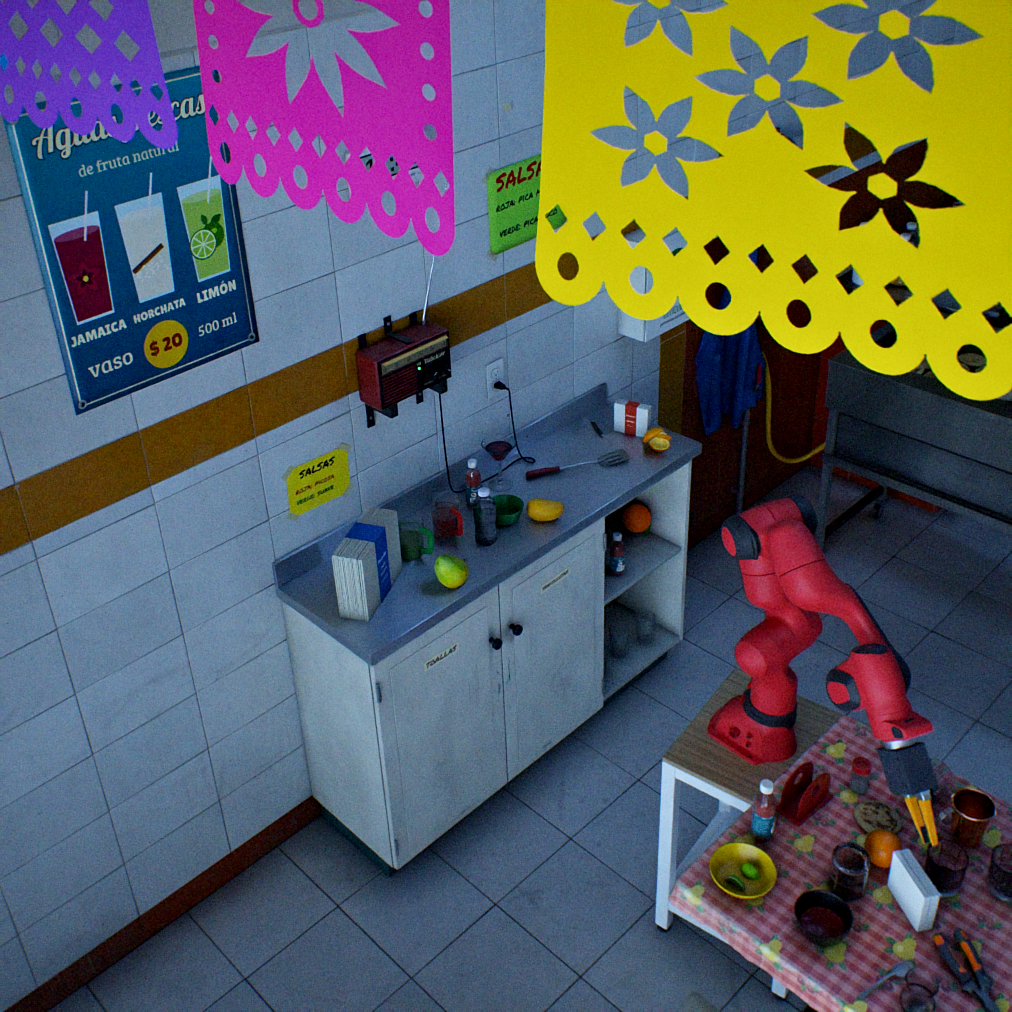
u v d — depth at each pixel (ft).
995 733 12.389
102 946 10.397
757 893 7.933
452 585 10.129
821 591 7.950
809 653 13.661
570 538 11.079
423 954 10.467
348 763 10.764
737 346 14.280
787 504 8.472
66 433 8.459
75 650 9.142
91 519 8.849
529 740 11.741
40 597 8.759
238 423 9.538
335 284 9.779
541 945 10.477
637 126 11.909
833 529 14.983
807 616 8.983
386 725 10.032
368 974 10.322
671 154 12.457
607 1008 9.906
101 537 8.966
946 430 12.803
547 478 11.738
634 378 13.356
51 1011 10.178
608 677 12.908
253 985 10.292
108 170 8.005
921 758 7.407
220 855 11.094
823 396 16.641
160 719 10.000
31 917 9.713
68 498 8.650
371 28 9.175
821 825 8.434
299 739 11.343
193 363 9.021
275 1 8.527
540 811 11.826
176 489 9.318
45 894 9.738
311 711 10.953
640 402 13.607
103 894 10.200
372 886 11.143
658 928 10.540
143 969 10.496
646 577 13.496
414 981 10.243
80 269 8.102
